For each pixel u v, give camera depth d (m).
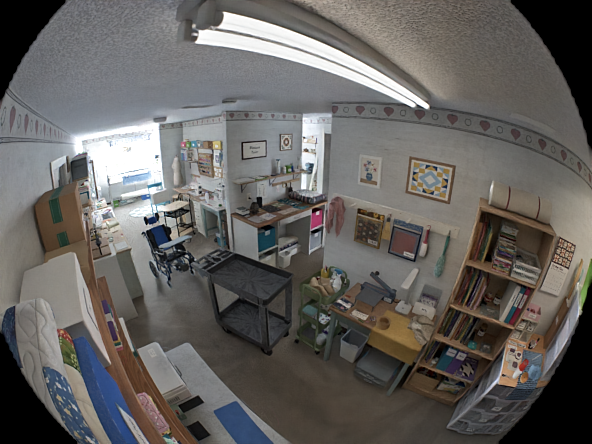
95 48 0.301
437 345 1.524
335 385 1.868
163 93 1.139
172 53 0.517
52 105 0.558
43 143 0.692
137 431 0.159
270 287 2.137
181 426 0.599
